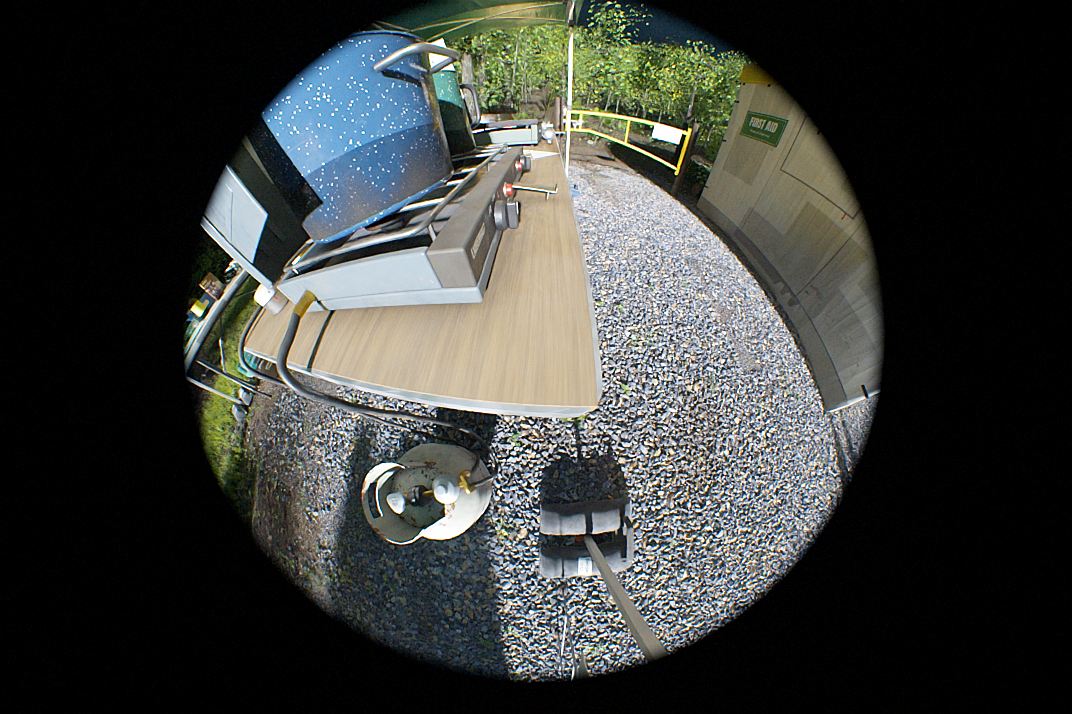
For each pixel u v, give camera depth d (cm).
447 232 14.9
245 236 7.2
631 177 274.6
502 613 35.0
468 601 37.5
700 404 78.6
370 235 25.4
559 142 197.2
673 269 133.2
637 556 46.2
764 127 67.2
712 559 37.5
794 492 40.0
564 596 37.3
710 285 123.4
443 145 16.6
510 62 248.9
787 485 43.8
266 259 14.0
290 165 6.8
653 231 164.1
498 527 56.9
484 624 30.8
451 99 22.3
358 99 6.5
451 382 15.4
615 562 42.1
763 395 74.7
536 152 66.9
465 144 30.8
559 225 27.9
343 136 7.9
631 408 81.6
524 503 63.2
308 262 14.2
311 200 10.2
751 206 121.8
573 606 36.2
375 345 17.5
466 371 15.9
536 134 71.9
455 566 46.8
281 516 38.5
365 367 16.2
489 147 38.0
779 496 42.8
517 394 14.8
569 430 78.3
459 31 59.4
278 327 20.3
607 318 109.6
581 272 21.8
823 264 60.4
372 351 17.1
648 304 114.8
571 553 46.7
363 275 15.0
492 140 74.8
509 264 23.0
